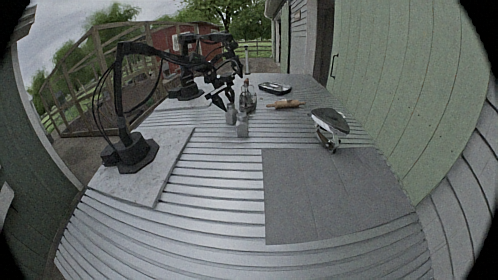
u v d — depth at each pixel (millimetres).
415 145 360
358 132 597
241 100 739
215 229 328
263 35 41678
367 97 697
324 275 216
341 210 333
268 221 338
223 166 492
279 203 375
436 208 226
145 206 364
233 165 493
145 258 260
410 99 370
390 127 522
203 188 426
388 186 355
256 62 6986
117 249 252
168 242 295
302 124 664
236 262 264
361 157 474
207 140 608
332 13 1797
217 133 642
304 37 2002
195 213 362
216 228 330
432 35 143
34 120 495
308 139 576
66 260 153
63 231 226
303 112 754
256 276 237
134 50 326
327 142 478
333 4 1891
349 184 393
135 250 263
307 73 2246
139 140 478
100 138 2383
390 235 237
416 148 354
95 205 349
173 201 390
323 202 361
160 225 340
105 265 204
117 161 487
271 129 643
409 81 354
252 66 6098
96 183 408
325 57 2533
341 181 406
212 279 240
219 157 526
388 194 334
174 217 351
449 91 155
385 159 449
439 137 231
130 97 4453
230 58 632
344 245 267
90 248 225
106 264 214
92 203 353
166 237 305
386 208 301
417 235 195
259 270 256
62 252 161
